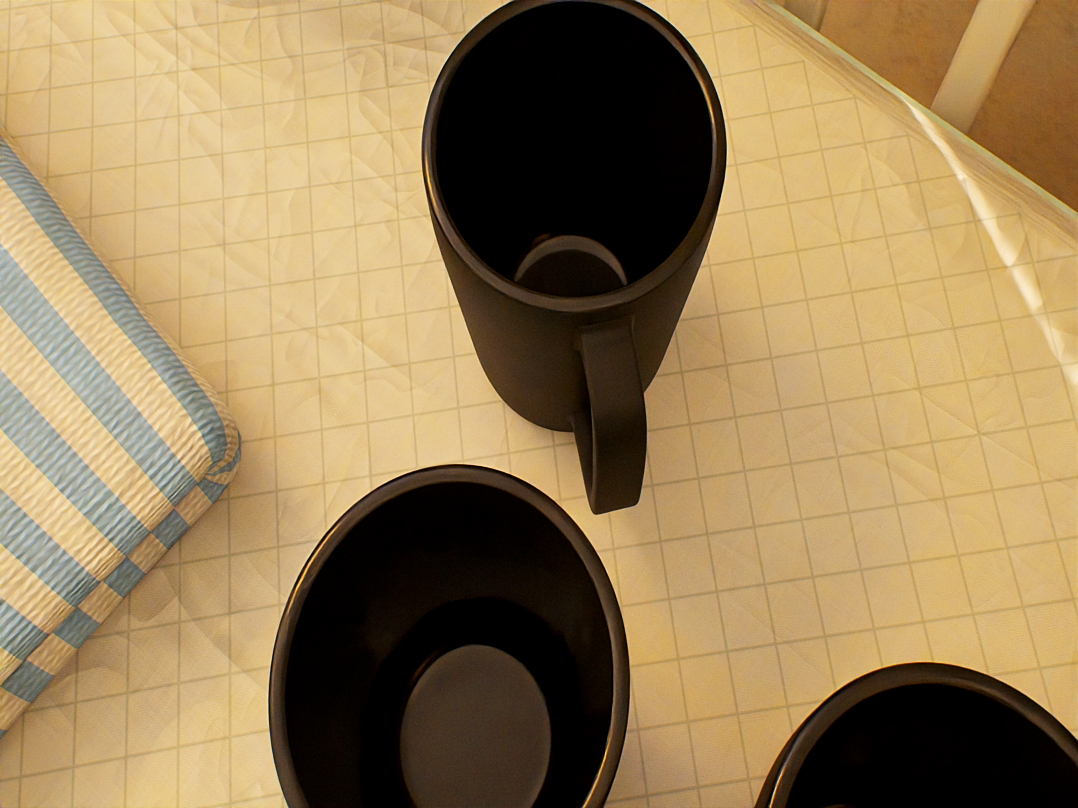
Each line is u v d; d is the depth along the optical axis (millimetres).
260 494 414
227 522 411
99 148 464
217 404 385
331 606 308
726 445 418
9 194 394
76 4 486
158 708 390
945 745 314
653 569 404
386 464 417
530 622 369
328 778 305
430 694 382
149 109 470
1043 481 412
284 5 484
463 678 384
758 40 472
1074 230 445
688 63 342
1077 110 616
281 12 483
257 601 401
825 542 406
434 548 332
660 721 386
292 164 460
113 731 388
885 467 415
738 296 436
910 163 452
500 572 347
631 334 325
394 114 467
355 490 414
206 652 395
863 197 447
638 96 372
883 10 660
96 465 365
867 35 682
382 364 430
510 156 395
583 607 310
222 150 463
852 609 398
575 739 362
